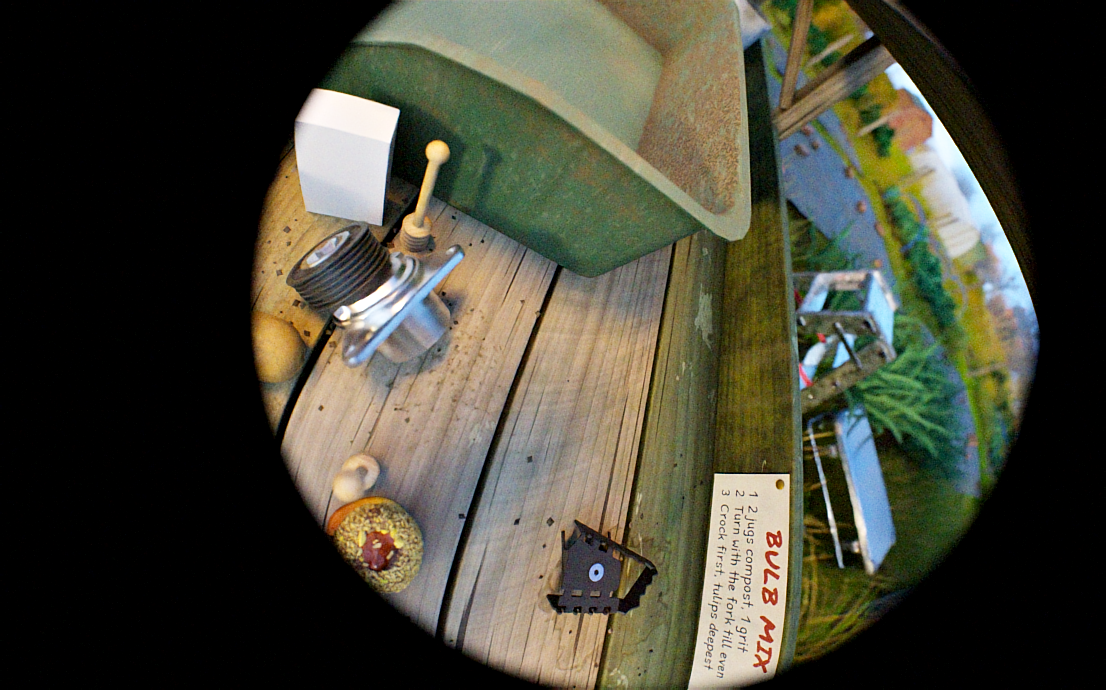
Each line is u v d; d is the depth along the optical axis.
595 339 0.329
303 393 0.179
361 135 0.157
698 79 0.436
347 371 0.200
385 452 0.199
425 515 0.200
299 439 0.169
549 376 0.288
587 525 0.264
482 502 0.225
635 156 0.188
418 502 0.200
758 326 0.405
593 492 0.277
